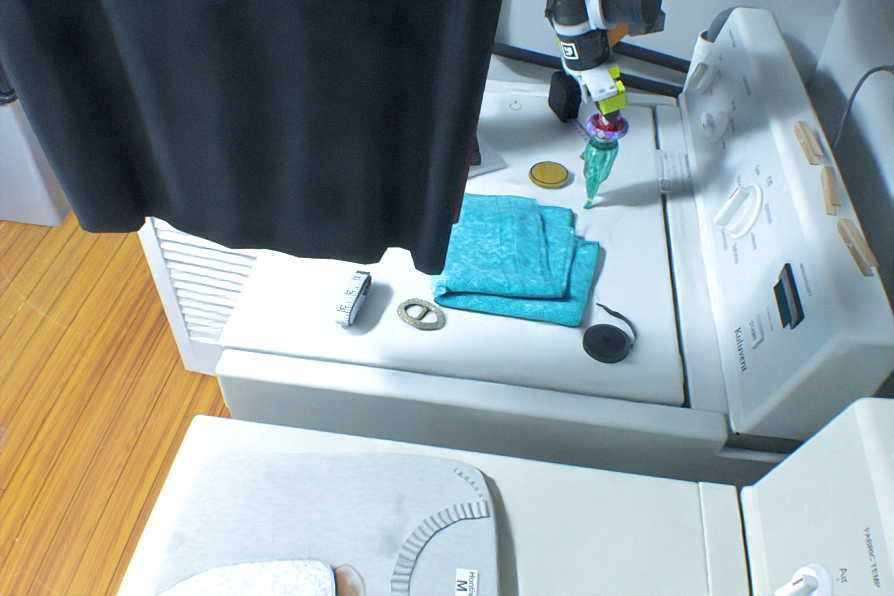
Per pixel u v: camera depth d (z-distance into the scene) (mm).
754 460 788
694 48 1230
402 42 456
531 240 938
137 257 2245
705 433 771
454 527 669
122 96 517
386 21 437
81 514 1655
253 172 523
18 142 2082
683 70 1266
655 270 939
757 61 991
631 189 1055
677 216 1017
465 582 632
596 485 724
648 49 1261
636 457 813
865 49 1071
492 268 889
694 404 796
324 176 514
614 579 658
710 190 1007
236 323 857
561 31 833
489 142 1128
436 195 513
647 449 800
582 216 1010
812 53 1248
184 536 656
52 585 1533
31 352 1976
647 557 673
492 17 418
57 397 1877
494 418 799
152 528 679
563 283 890
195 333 1823
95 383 1912
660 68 1312
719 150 1017
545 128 1158
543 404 790
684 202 1039
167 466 1750
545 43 1309
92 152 535
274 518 670
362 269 926
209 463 712
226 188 535
